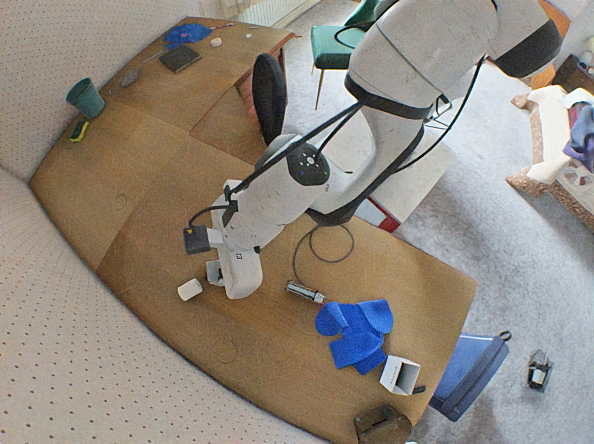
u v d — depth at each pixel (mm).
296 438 489
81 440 167
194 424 360
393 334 624
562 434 805
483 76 2000
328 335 631
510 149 1670
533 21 145
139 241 740
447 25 161
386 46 204
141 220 765
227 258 448
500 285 1307
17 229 487
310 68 1988
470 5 141
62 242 718
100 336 431
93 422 210
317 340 629
